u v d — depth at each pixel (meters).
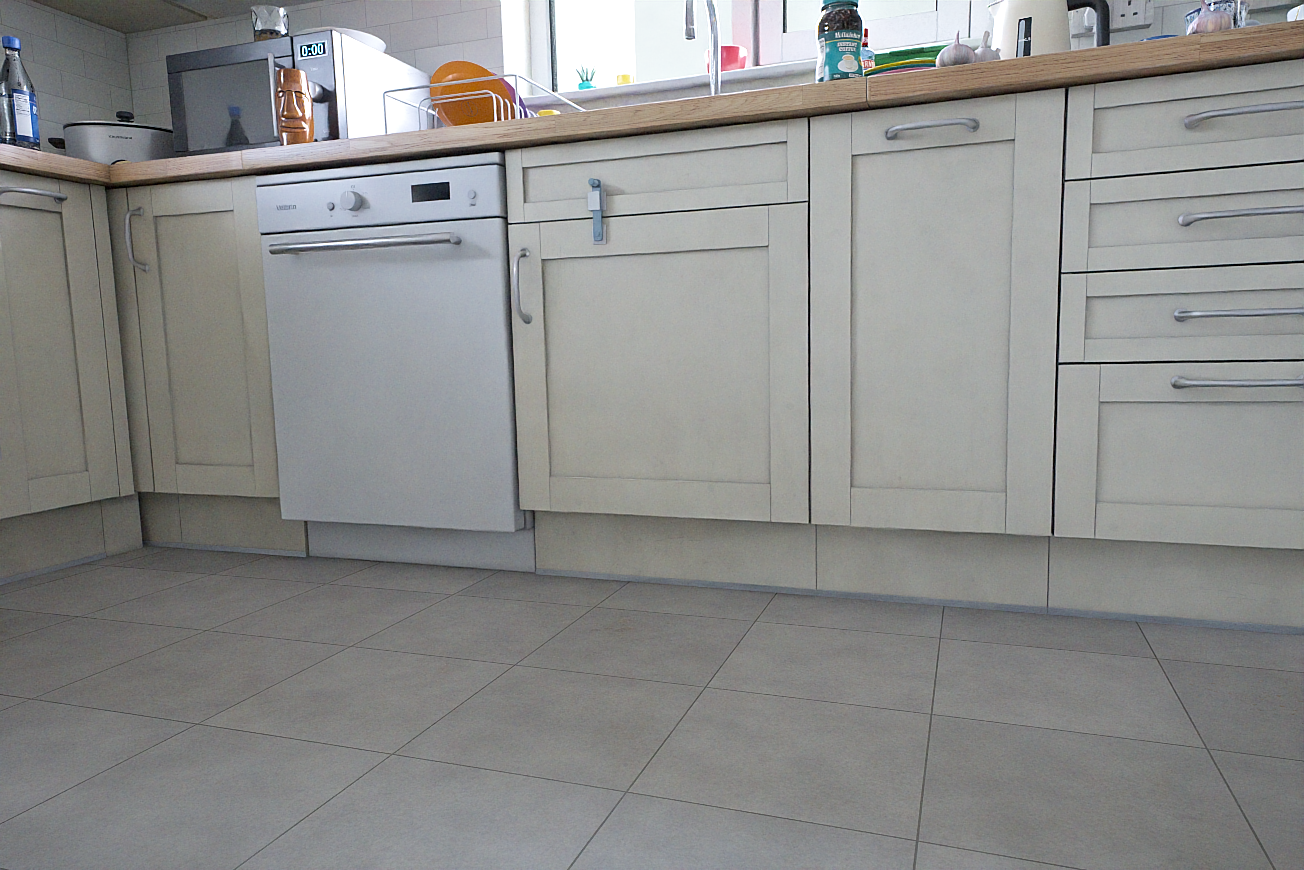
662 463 1.705
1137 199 1.379
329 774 1.034
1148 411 1.414
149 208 2.054
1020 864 0.831
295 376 1.952
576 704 1.211
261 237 1.939
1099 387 1.427
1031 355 1.454
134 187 2.062
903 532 1.620
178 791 1.006
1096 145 1.397
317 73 2.030
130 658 1.442
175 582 1.902
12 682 1.354
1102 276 1.407
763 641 1.442
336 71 2.019
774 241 1.575
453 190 1.762
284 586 1.846
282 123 1.932
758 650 1.401
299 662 1.400
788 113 1.522
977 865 0.830
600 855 0.858
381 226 1.836
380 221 1.828
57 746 1.131
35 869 0.866
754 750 1.065
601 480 1.744
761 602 1.653
